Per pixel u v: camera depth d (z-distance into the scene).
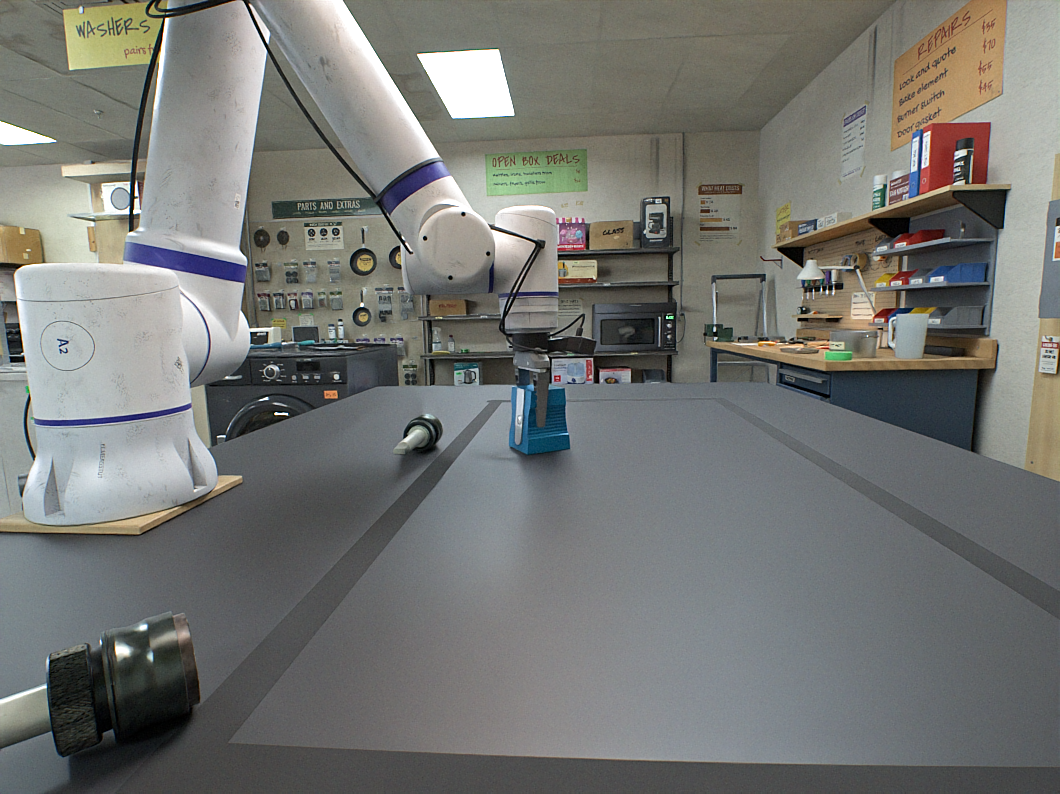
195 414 2.501
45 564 0.503
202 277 0.751
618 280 5.320
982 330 2.367
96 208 5.440
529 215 0.824
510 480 0.741
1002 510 0.585
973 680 0.318
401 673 0.339
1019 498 0.620
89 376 0.575
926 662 0.336
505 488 0.707
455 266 0.669
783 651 0.352
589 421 1.143
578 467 0.797
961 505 0.604
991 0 2.271
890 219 2.882
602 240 4.898
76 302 0.563
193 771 0.265
